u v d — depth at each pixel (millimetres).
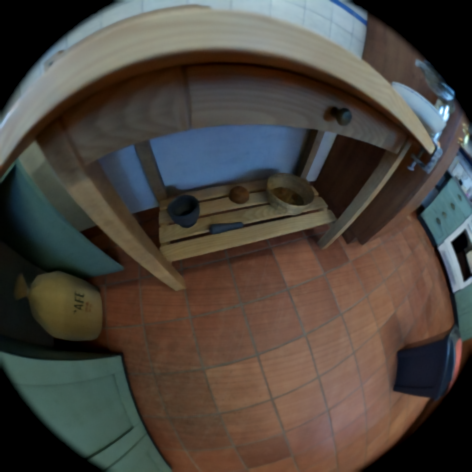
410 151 303
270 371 528
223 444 296
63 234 378
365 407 309
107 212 220
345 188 789
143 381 459
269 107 161
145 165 552
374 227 642
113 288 688
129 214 295
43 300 272
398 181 426
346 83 62
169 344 578
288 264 805
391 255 841
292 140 712
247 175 865
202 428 352
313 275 773
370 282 739
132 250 337
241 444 297
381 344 521
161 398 426
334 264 808
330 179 892
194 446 273
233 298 708
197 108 144
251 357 567
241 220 688
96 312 544
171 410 394
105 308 625
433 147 110
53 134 74
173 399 431
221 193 775
